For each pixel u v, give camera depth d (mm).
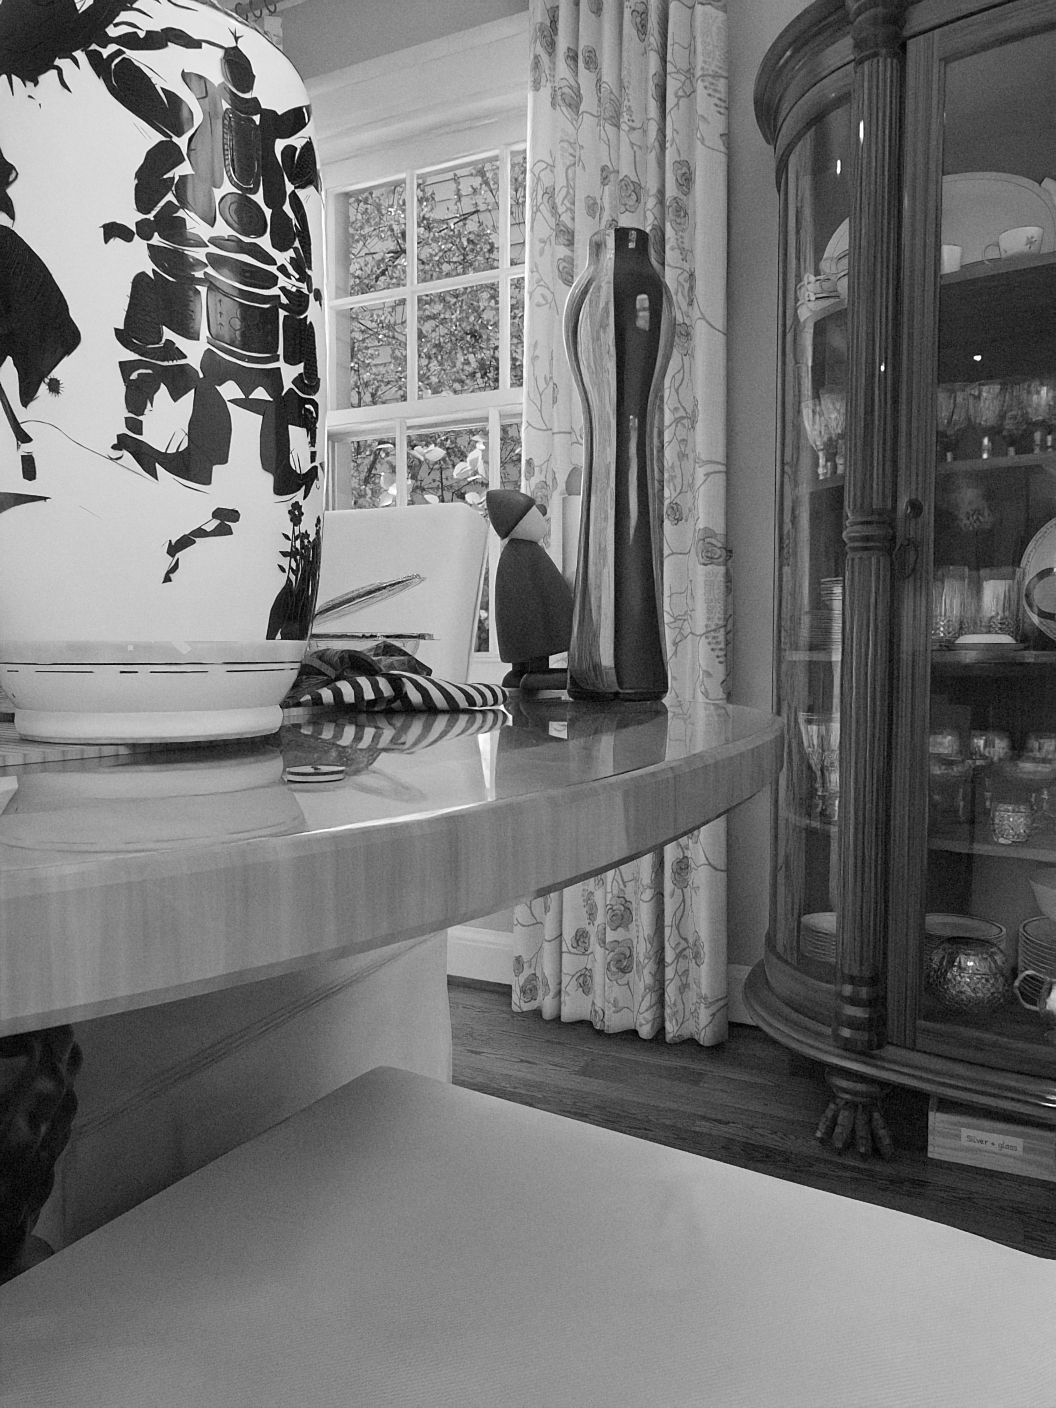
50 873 152
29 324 291
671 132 1917
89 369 292
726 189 1929
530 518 740
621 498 633
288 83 327
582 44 2002
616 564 633
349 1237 517
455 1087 706
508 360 2375
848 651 1541
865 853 1538
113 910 156
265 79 316
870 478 1509
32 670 311
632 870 2045
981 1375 420
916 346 1495
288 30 2477
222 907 167
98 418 293
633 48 1966
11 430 296
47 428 294
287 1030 905
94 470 295
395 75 2317
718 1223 531
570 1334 444
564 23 2017
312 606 358
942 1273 489
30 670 312
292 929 177
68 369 292
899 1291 474
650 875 1994
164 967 161
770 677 2032
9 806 213
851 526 1531
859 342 1508
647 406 637
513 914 2319
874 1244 512
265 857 173
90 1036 791
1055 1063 1429
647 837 275
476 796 228
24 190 290
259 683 336
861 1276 485
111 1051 770
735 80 2004
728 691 2052
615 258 627
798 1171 1521
